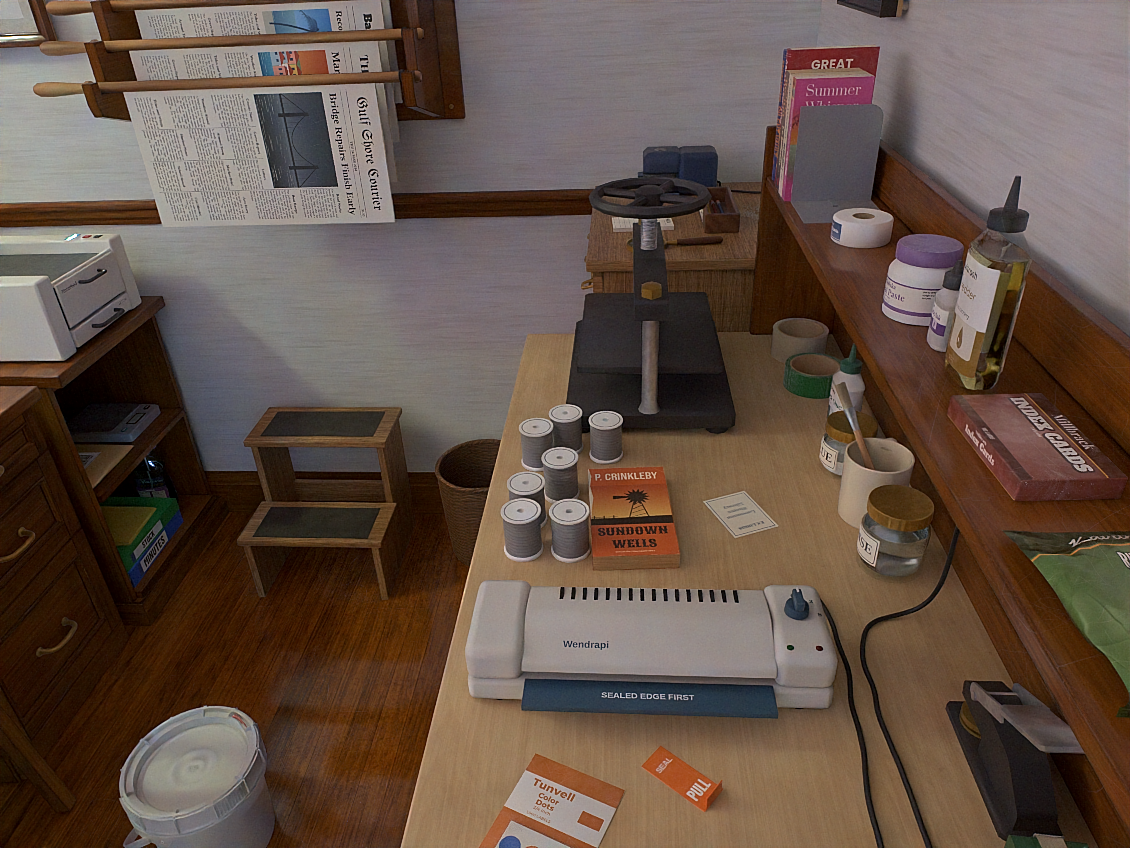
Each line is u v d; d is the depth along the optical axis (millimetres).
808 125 1198
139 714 1964
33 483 1829
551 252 2149
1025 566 530
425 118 1980
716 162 1848
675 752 768
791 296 1503
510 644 793
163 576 2301
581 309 2226
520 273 2185
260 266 2231
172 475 2570
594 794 733
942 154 1116
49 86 1764
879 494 949
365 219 1874
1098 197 748
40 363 1915
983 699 721
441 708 824
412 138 2024
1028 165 878
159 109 1781
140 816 1461
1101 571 488
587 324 1368
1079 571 489
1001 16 941
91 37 1959
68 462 1975
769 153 1376
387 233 2156
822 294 1497
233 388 2441
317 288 2252
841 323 1467
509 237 2136
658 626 808
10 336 1877
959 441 660
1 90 2040
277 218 1888
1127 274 705
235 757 1589
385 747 1853
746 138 1965
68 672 1944
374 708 1949
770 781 737
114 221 2187
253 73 1792
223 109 1770
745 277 1559
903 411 709
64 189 2160
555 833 702
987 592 875
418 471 2547
